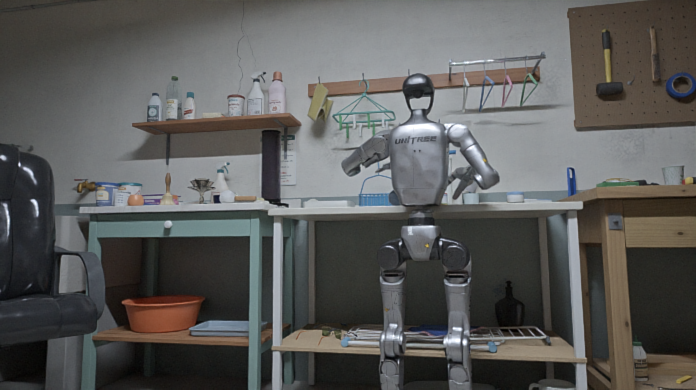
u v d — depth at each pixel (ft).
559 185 7.366
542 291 7.123
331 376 7.779
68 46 9.518
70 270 6.958
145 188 8.835
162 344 8.444
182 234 6.725
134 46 9.202
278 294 6.173
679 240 5.358
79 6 9.563
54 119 9.407
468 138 5.228
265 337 6.663
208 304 8.345
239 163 8.501
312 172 8.205
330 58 8.352
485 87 7.751
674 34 7.173
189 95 8.300
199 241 8.502
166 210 6.699
